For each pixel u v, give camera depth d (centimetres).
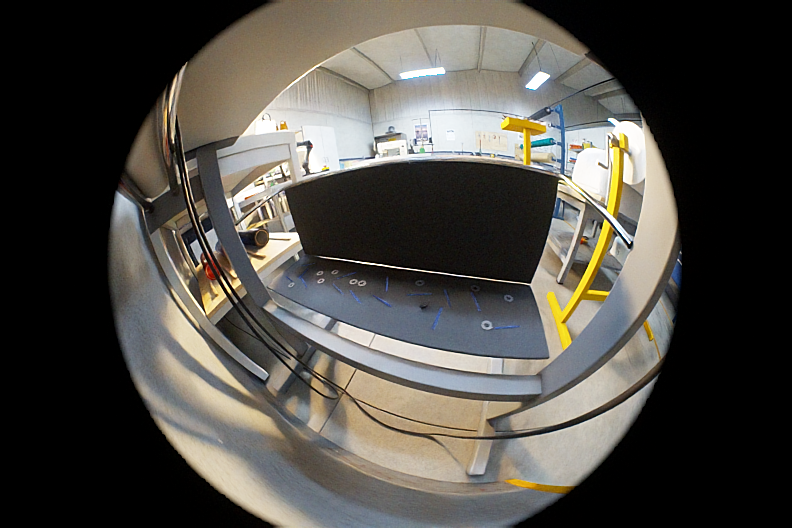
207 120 7.9
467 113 356.8
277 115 179.6
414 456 26.7
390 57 207.3
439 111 386.6
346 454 24.7
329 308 32.7
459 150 444.3
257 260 55.7
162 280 12.3
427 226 33.8
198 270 61.6
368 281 39.3
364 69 251.1
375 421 38.7
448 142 441.8
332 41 6.7
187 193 8.0
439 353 59.6
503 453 19.3
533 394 15.1
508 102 273.5
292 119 214.2
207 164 17.3
